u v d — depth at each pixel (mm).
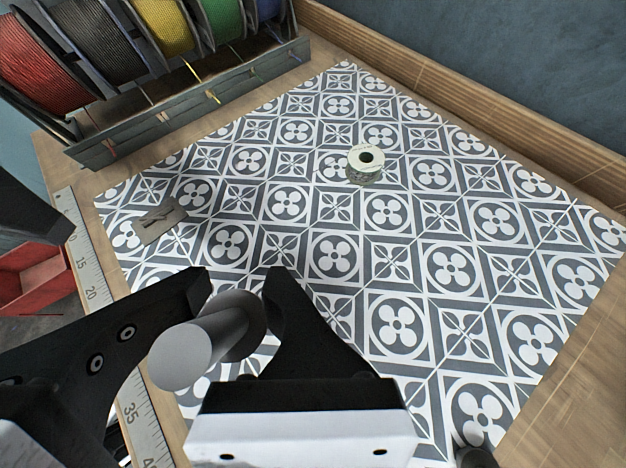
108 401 66
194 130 354
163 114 374
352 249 255
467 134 326
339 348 61
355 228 267
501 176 291
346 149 322
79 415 54
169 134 352
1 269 929
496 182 287
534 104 279
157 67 457
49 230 63
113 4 362
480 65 298
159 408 198
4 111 697
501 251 247
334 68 411
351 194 288
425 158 309
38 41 239
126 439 189
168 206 282
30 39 239
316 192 292
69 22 252
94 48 269
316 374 54
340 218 273
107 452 55
